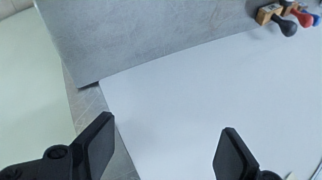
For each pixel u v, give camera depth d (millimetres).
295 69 254
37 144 317
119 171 151
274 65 254
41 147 314
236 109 200
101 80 216
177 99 204
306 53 289
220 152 95
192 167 158
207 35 248
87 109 188
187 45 243
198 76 227
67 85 206
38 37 539
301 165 156
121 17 156
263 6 254
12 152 297
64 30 134
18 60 467
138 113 191
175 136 177
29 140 320
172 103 201
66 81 210
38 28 576
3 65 452
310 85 234
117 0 139
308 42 319
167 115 191
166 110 195
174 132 180
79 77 186
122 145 167
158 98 204
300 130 184
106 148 91
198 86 217
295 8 279
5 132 322
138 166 157
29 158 296
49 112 366
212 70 236
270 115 196
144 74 225
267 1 250
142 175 152
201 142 174
